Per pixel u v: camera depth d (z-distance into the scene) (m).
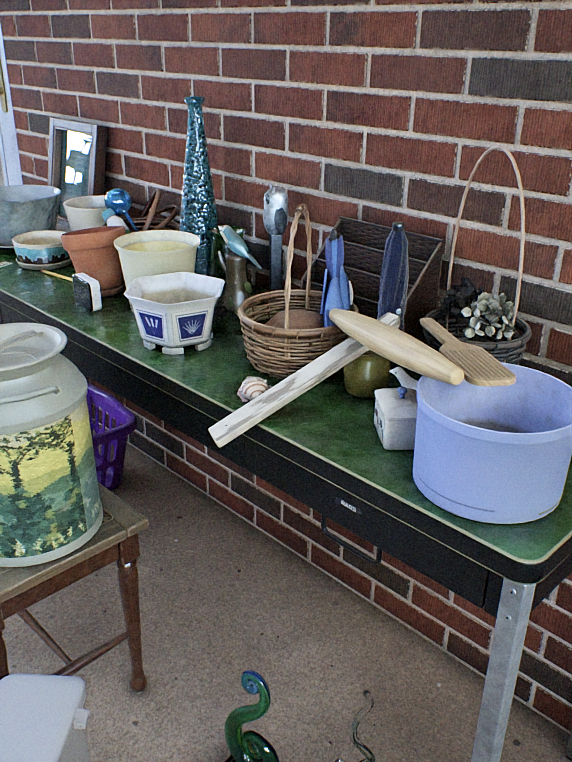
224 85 1.665
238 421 1.137
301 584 1.898
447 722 1.523
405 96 1.335
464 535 0.901
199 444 2.194
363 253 1.434
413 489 0.984
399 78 1.332
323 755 1.451
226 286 1.602
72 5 2.001
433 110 1.301
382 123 1.387
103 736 1.484
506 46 1.173
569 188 1.170
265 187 1.666
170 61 1.774
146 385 1.389
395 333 1.044
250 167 1.682
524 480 0.883
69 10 2.023
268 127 1.604
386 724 1.517
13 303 1.680
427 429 0.927
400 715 1.537
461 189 1.307
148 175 1.979
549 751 1.464
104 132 2.047
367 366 1.196
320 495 1.108
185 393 1.264
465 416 1.066
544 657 1.485
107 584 1.890
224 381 1.280
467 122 1.261
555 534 0.899
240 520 2.143
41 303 1.631
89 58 2.015
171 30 1.739
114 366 1.458
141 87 1.892
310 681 1.615
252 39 1.566
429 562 0.983
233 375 1.302
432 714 1.541
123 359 1.386
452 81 1.258
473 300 1.267
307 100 1.503
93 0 1.926
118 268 1.666
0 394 1.155
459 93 1.256
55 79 2.175
